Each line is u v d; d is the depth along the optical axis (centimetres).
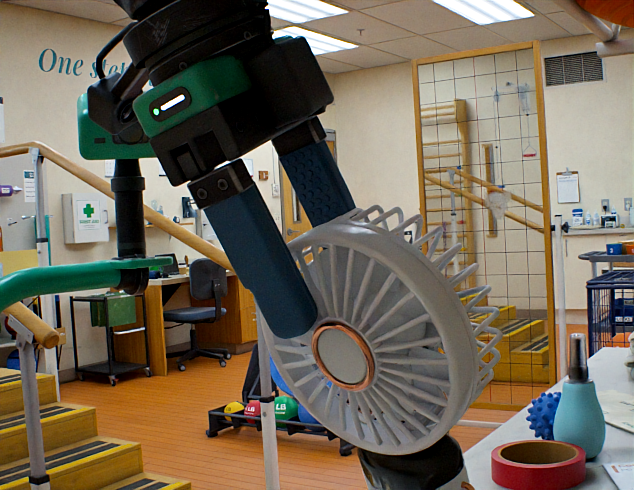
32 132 563.8
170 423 446.8
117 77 34.3
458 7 643.0
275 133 29.2
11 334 523.5
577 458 73.0
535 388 340.5
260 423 399.8
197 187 28.1
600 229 705.8
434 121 360.2
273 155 816.2
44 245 285.2
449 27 715.4
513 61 337.8
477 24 703.5
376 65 885.2
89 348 603.8
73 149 596.5
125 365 592.3
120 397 522.9
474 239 352.8
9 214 543.2
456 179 355.9
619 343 320.3
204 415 462.9
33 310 551.3
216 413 409.6
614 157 753.3
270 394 231.7
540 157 332.9
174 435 420.0
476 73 347.5
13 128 549.5
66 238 584.6
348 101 915.3
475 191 351.2
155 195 671.3
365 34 729.2
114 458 250.2
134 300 591.6
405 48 800.5
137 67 30.5
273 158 816.1
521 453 79.7
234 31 28.0
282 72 27.9
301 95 28.1
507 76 339.7
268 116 28.9
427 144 362.8
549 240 332.8
